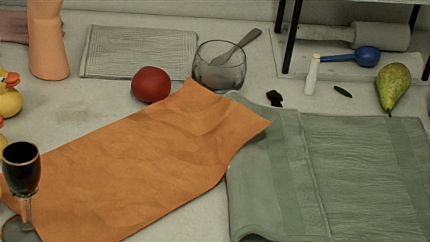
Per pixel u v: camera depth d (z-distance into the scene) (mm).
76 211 1000
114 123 1150
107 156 1091
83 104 1181
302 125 1161
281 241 970
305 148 1120
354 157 1128
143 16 1403
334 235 998
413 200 1063
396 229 1016
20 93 1139
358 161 1124
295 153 1110
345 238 994
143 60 1277
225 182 1071
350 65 1330
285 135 1142
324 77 1288
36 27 1162
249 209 975
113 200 1023
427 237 1009
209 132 1140
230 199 1016
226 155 1079
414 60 1361
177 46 1320
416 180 1100
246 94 1241
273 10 1413
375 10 1421
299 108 1224
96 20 1376
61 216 989
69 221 985
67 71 1225
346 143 1149
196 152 1115
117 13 1402
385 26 1348
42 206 1001
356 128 1185
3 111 1113
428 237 1009
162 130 1148
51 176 1048
